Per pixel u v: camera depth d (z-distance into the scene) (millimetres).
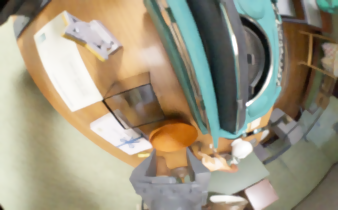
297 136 1241
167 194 105
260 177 500
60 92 176
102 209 172
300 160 1778
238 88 102
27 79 118
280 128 1491
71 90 184
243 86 109
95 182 229
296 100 1943
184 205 94
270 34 106
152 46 181
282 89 1490
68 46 129
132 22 144
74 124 238
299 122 2266
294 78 1414
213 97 121
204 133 245
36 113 142
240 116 140
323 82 979
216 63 101
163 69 214
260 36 135
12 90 70
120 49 170
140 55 187
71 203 109
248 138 506
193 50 65
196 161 152
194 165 143
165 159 433
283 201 1183
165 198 103
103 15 118
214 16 64
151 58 195
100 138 289
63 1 58
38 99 156
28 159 77
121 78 205
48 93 165
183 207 90
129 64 192
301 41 918
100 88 205
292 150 2165
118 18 131
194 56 68
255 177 517
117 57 178
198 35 84
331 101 1083
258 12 80
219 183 582
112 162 361
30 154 88
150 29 160
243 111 136
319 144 1582
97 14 113
